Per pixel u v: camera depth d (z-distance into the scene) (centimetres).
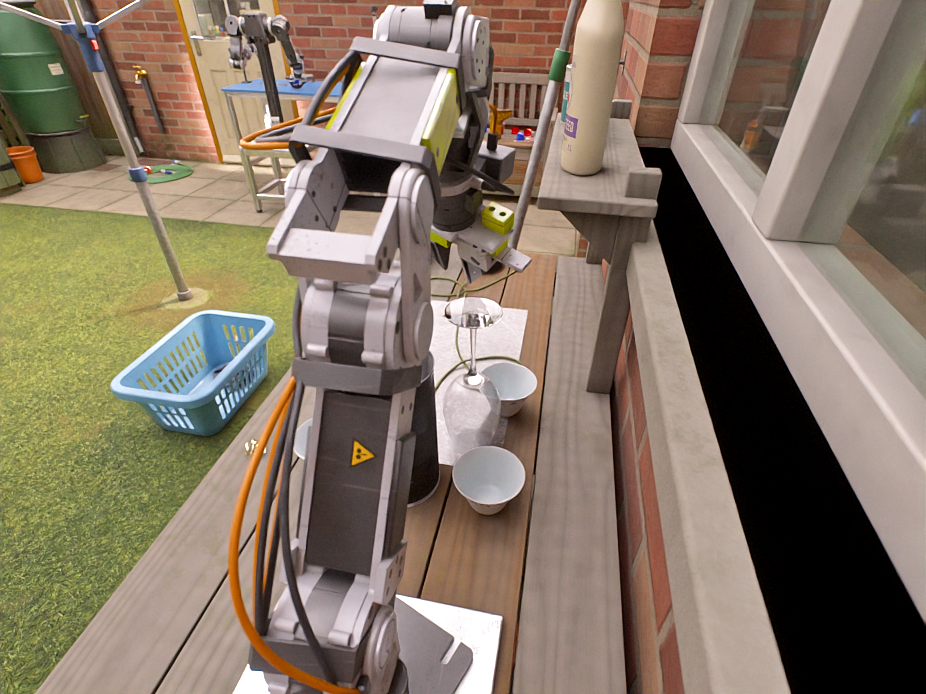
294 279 287.5
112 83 437.2
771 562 28.6
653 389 43.1
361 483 34.6
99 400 202.1
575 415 77.0
